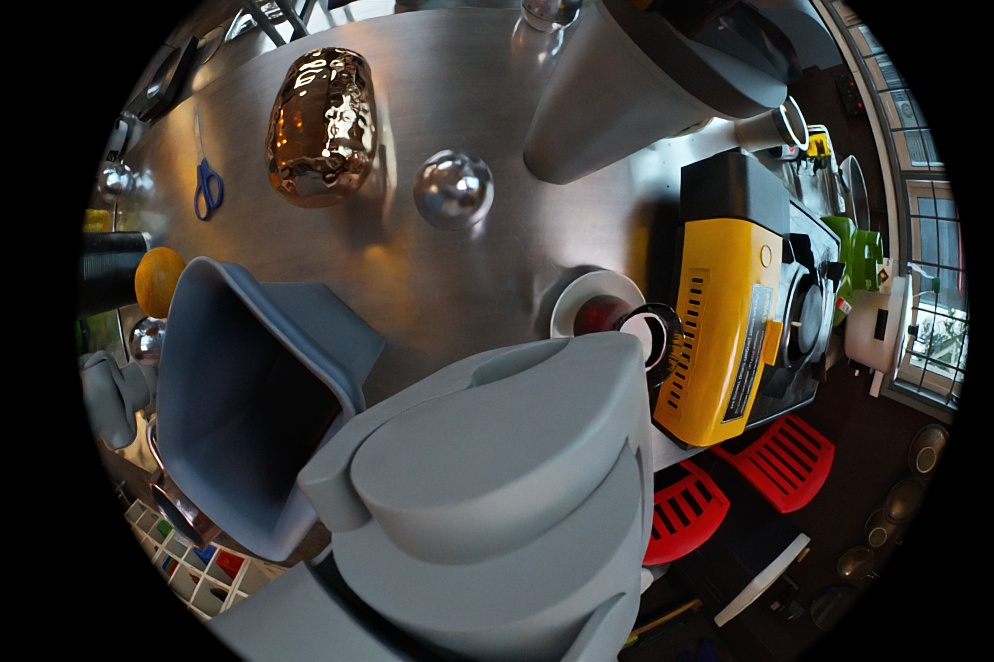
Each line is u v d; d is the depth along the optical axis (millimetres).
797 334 234
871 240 228
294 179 129
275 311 99
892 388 352
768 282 195
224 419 150
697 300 225
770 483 632
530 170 234
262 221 188
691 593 1077
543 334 262
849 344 398
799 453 666
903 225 282
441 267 234
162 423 73
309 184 136
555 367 71
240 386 158
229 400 147
